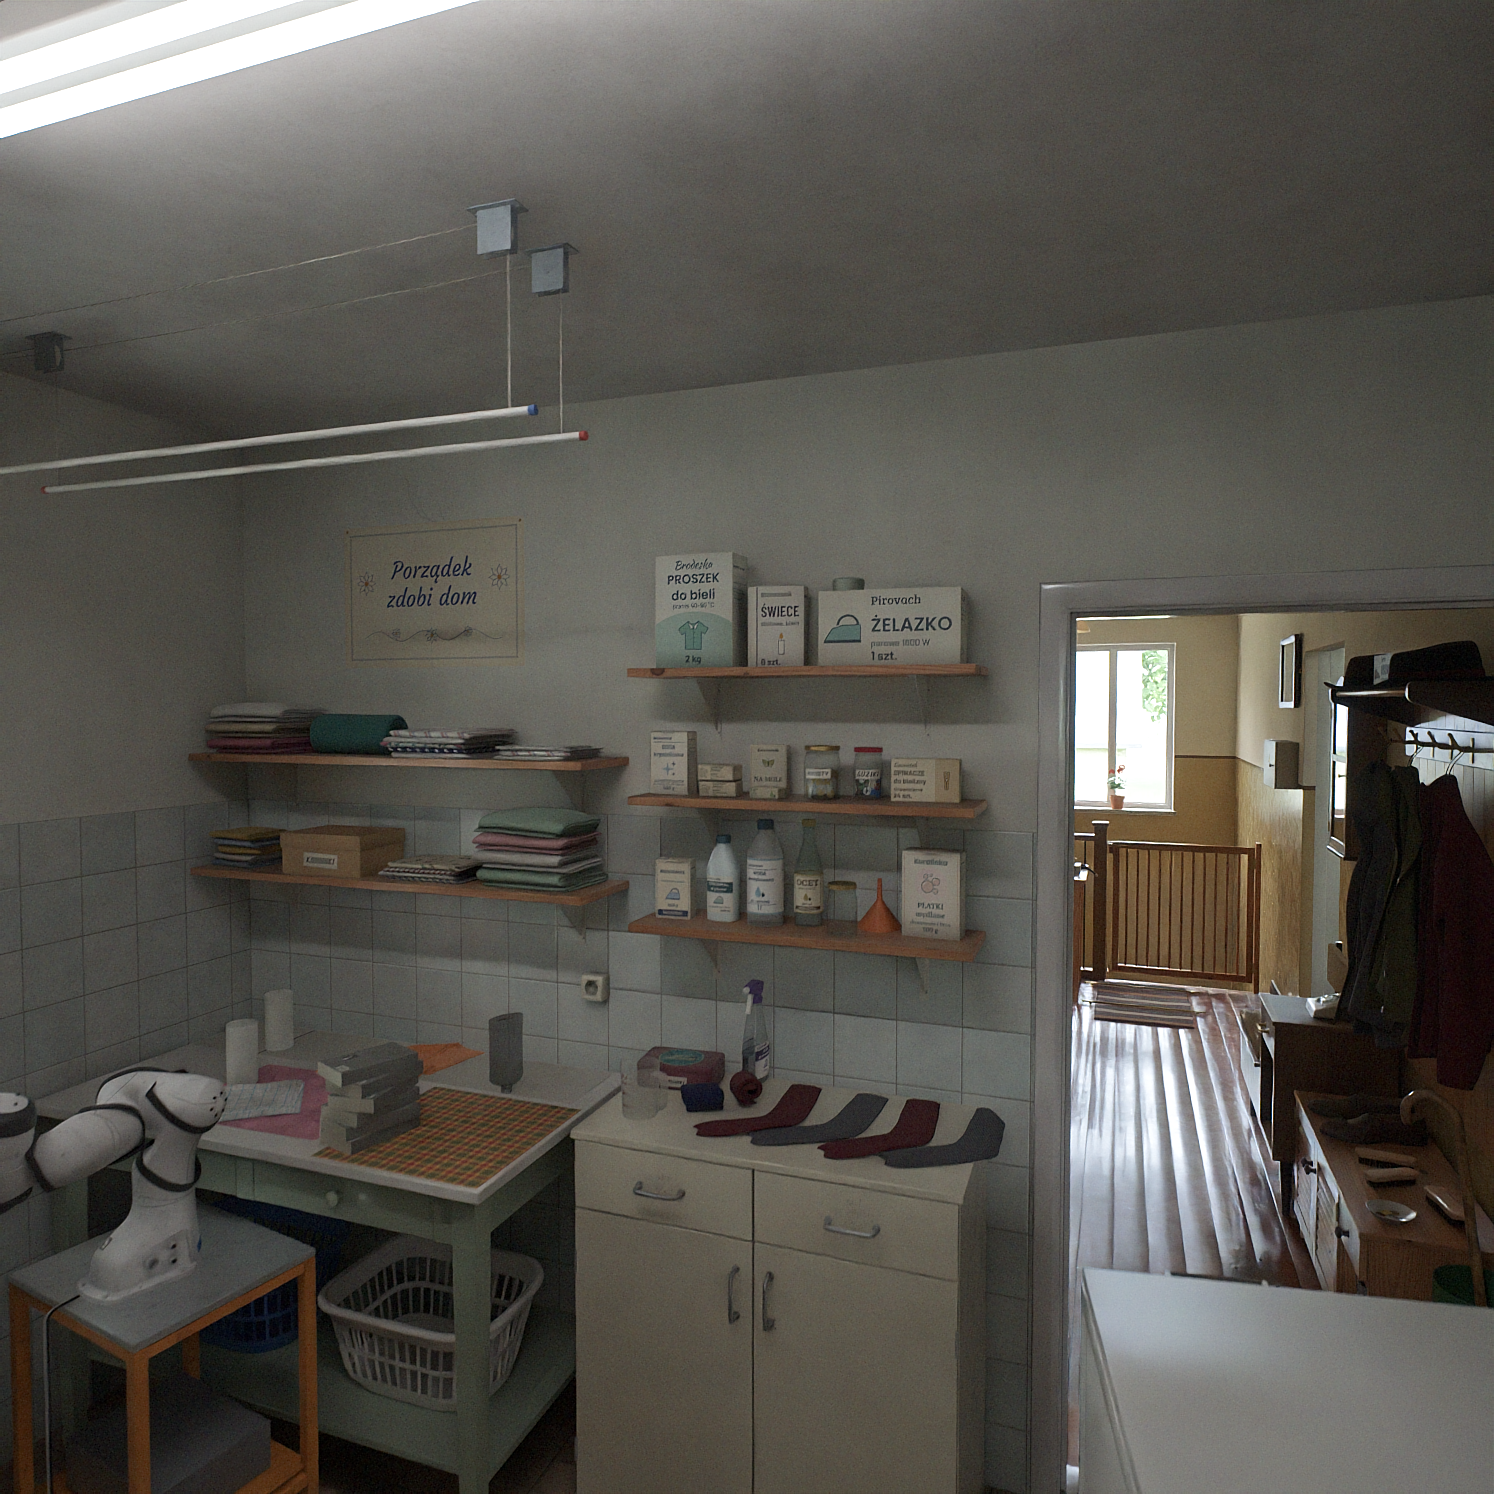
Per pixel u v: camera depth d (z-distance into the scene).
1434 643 3.183
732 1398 2.068
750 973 2.516
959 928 2.209
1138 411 2.161
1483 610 2.758
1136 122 1.364
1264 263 1.800
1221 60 1.233
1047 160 1.460
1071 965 2.289
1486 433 1.946
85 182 1.522
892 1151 2.057
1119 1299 1.388
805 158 1.455
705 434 2.509
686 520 2.535
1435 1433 1.133
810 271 1.834
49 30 1.111
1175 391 2.134
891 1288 1.943
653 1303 2.124
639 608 2.589
